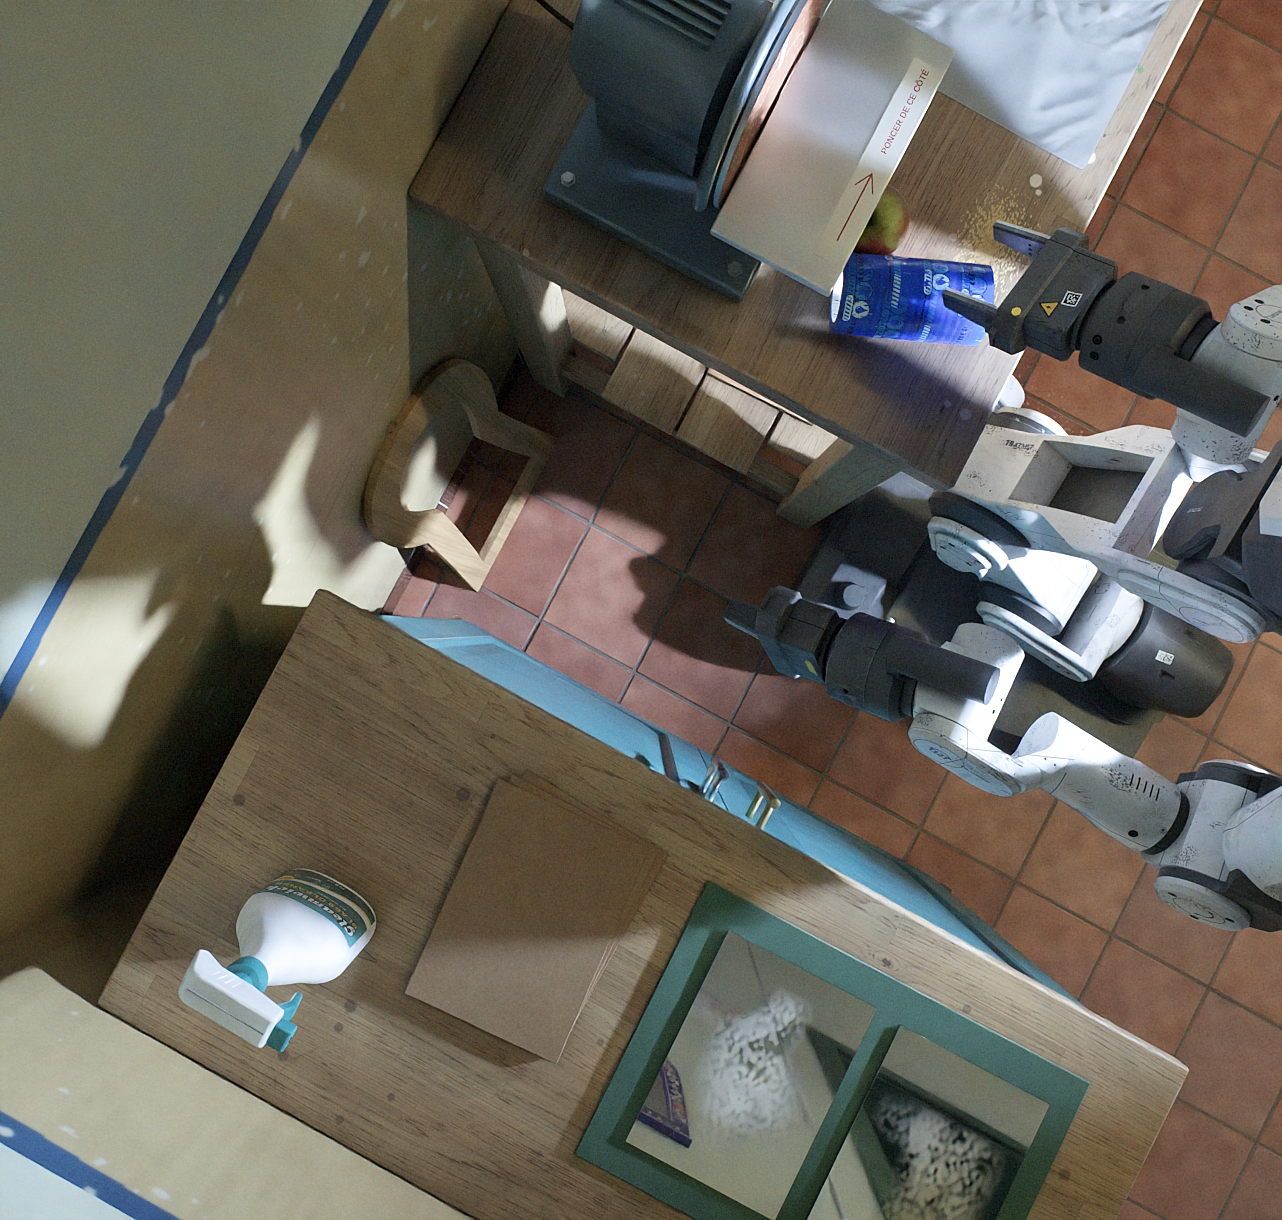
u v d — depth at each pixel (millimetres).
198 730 1279
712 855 1027
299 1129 1007
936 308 995
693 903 1025
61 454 744
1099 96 1077
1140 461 1147
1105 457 1193
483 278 1466
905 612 1767
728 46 870
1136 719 1739
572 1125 1016
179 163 709
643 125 992
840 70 943
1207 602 1036
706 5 866
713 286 1056
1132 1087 1017
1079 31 1080
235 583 1161
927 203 1074
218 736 1360
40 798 973
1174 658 1576
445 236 1247
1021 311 918
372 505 1426
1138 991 1907
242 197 801
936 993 1021
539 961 1014
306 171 871
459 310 1435
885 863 1618
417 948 1023
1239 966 1909
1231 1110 1898
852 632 986
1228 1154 1895
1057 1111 1012
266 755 1032
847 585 1695
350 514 1424
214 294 830
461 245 1315
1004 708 1760
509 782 1024
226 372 910
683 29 864
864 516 1752
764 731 1928
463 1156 1015
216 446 960
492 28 1081
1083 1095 1013
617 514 1944
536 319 1460
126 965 1023
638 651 1934
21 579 773
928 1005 1017
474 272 1416
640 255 1072
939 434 1064
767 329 1069
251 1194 889
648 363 1766
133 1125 894
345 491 1358
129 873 1297
